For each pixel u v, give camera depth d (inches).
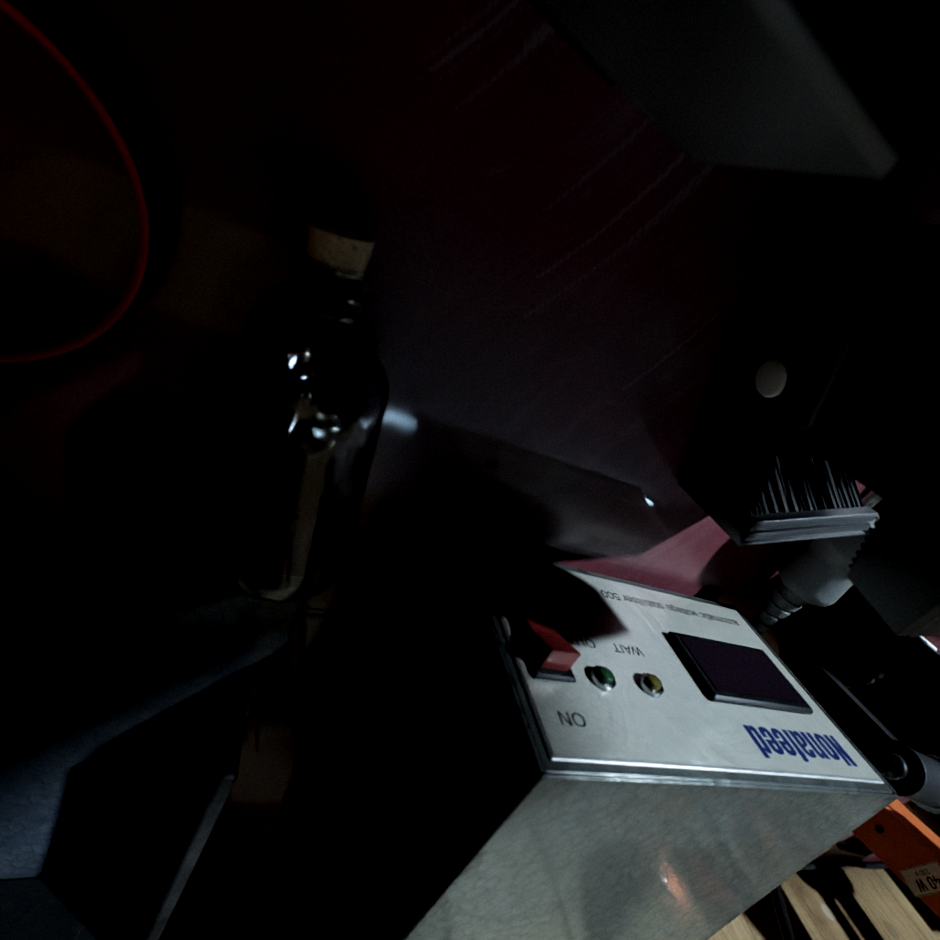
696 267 6.78
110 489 6.64
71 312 5.55
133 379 6.02
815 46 2.14
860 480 5.64
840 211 6.81
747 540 7.30
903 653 10.31
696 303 7.05
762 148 3.00
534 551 8.78
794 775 6.85
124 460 6.49
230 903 11.90
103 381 5.96
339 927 8.13
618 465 8.21
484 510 8.10
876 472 5.48
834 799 7.12
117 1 4.47
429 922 6.38
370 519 7.74
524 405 7.30
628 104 5.65
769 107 2.59
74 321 5.60
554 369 7.11
